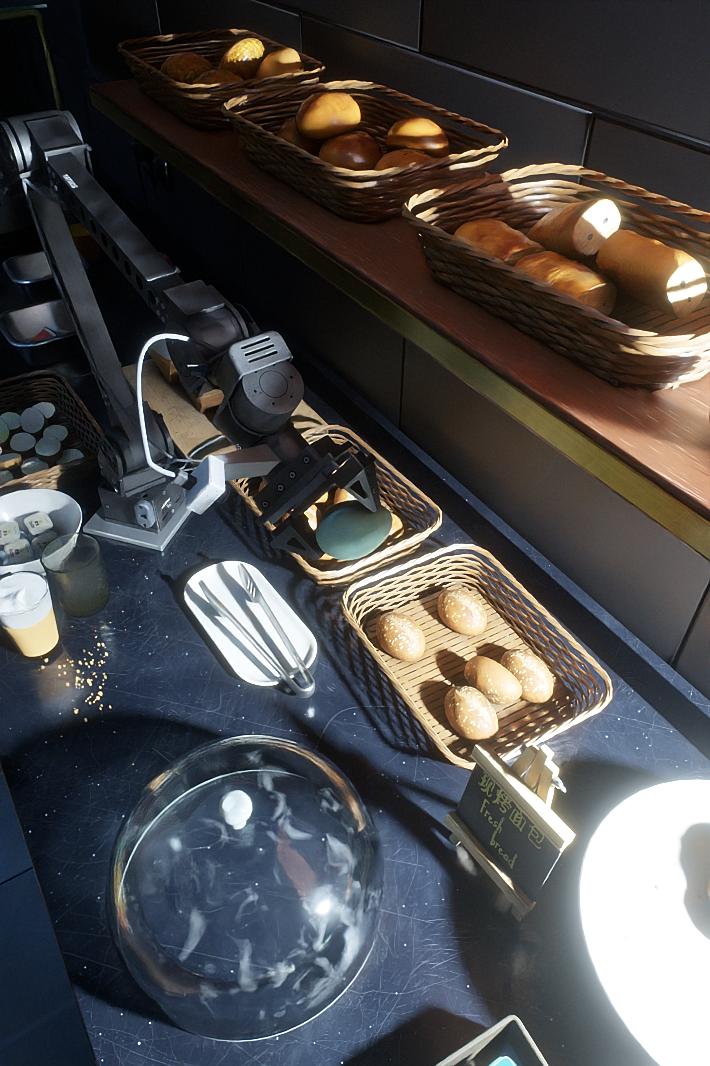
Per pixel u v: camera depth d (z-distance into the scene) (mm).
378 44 1030
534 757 725
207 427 1414
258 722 976
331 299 1392
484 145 863
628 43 722
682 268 572
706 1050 632
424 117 932
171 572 1169
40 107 2708
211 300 767
